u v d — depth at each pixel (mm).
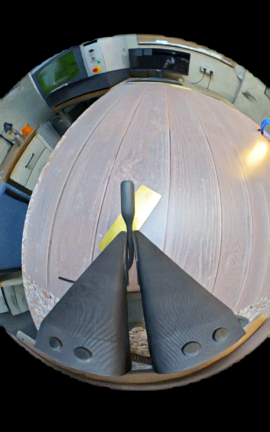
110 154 164
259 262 103
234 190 138
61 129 914
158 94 247
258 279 93
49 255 127
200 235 126
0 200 183
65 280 112
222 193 138
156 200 135
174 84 396
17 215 297
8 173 333
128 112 203
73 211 142
